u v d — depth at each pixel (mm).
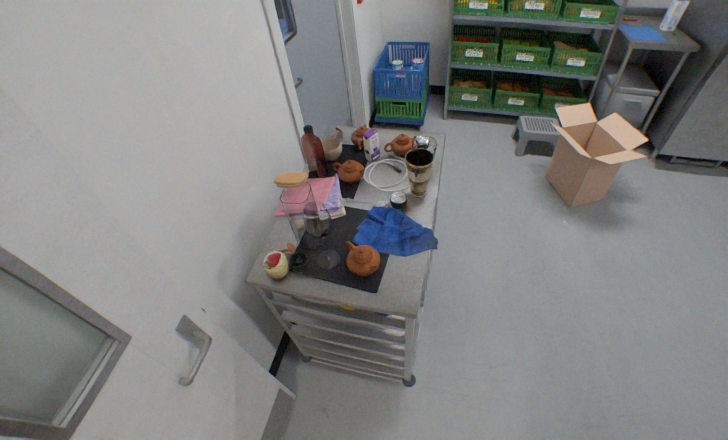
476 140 2779
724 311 1574
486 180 2457
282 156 1517
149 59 754
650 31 2027
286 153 1551
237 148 1181
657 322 1592
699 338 1505
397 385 1592
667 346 1504
